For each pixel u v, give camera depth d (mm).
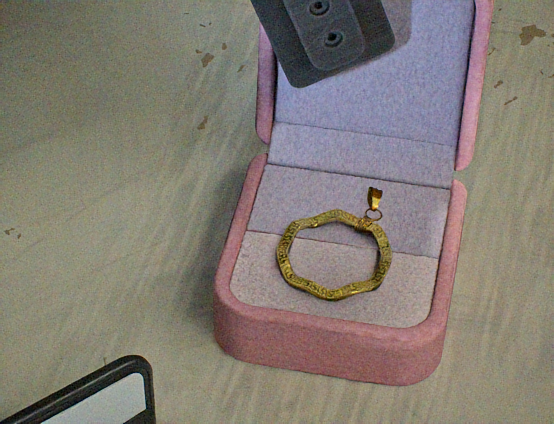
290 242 453
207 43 548
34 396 439
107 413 368
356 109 471
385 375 439
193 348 451
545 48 548
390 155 474
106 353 450
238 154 509
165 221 487
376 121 472
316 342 435
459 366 448
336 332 431
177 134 515
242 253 451
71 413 360
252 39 550
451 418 435
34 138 513
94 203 493
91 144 512
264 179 473
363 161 475
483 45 448
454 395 440
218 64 541
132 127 518
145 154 508
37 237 482
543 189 499
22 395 439
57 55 543
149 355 450
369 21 444
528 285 470
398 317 435
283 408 437
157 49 546
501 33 554
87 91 530
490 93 531
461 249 480
